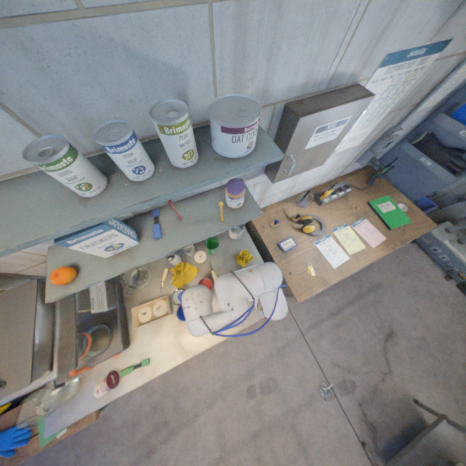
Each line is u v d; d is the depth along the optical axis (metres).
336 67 0.466
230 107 0.344
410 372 1.446
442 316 1.640
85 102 0.307
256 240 1.227
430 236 1.810
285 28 0.339
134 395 1.371
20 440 0.915
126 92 0.320
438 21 0.477
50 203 0.331
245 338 1.551
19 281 0.661
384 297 1.714
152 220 0.646
